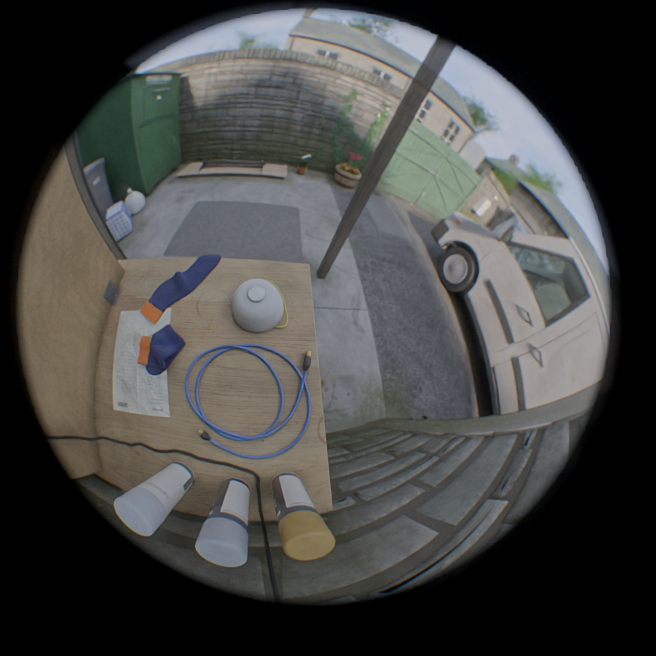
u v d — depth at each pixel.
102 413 0.146
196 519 0.119
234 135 1.840
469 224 1.527
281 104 1.490
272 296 0.343
